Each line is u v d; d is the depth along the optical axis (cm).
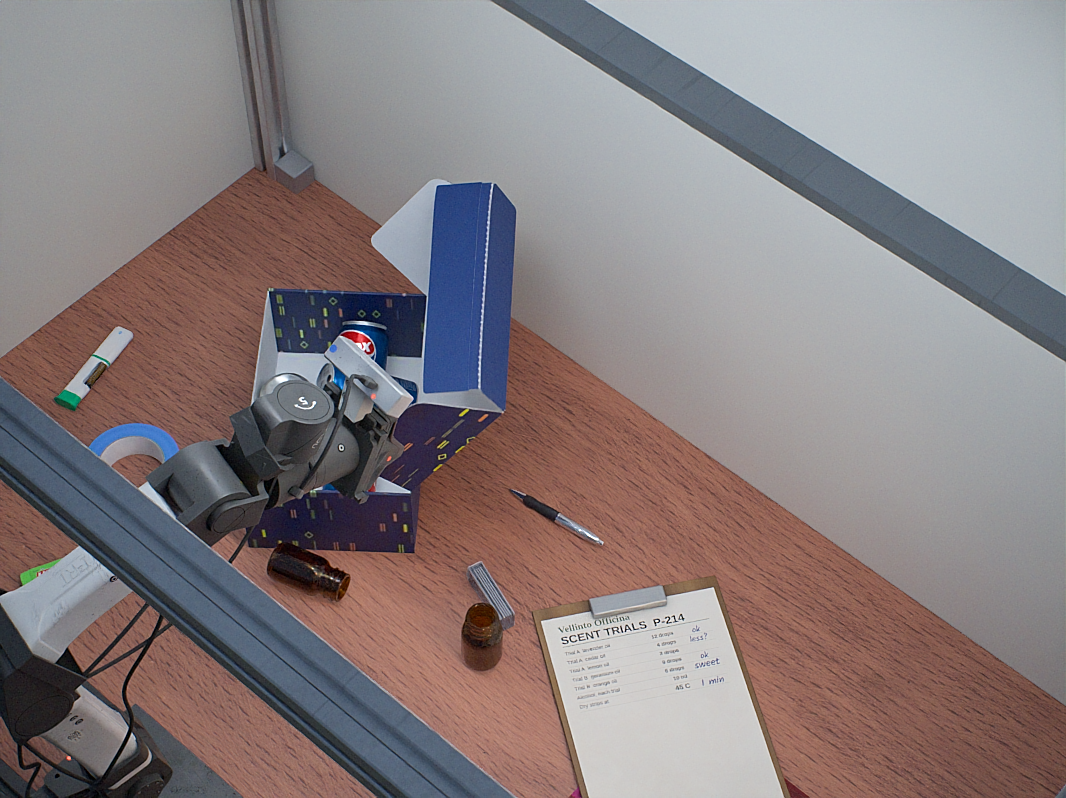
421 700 232.8
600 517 247.9
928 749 230.4
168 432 254.0
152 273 268.9
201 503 179.7
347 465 191.4
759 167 140.5
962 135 185.8
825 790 227.2
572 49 146.8
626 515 248.1
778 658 236.9
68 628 181.2
